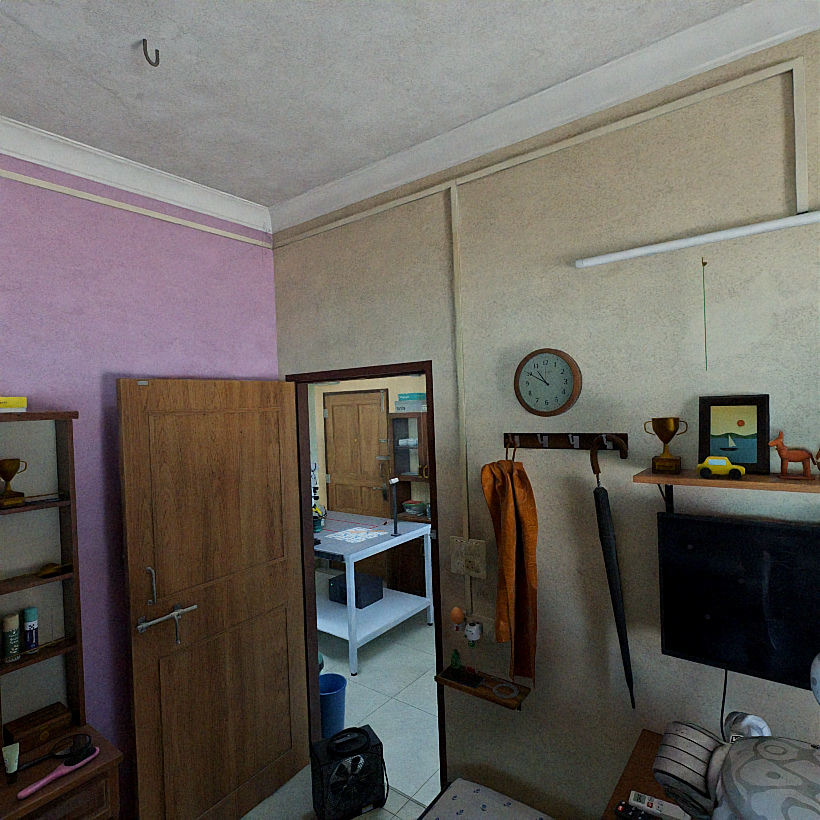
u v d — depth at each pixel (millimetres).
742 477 1350
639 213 1604
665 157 1554
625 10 1358
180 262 2308
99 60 1475
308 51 1469
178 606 2092
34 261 1866
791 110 1365
